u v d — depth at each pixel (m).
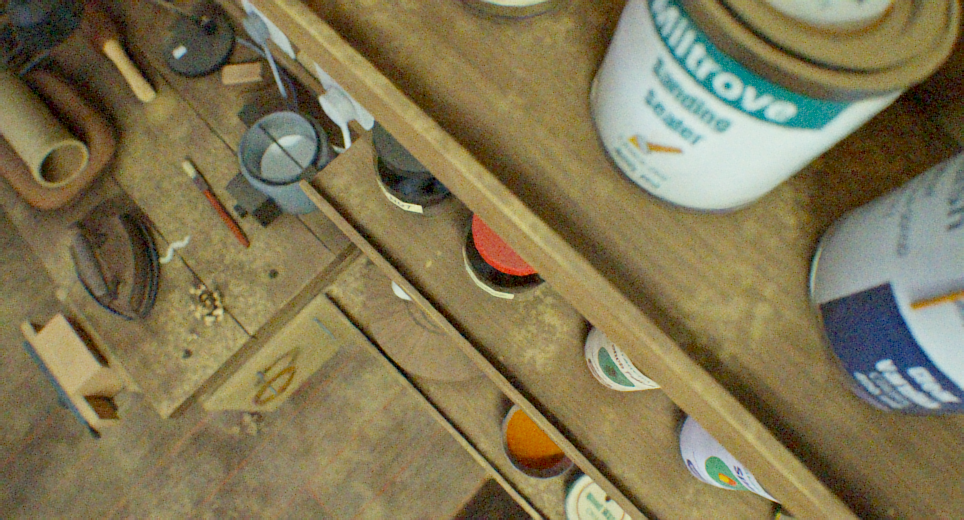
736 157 0.177
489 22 0.244
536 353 0.527
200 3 1.146
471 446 0.789
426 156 0.233
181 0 1.147
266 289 0.999
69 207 1.027
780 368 0.210
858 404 0.207
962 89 0.220
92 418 0.933
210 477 1.639
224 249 1.015
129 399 1.687
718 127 0.166
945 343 0.154
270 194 0.941
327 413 1.697
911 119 0.239
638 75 0.180
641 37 0.172
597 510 0.750
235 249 1.016
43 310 1.746
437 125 0.218
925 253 0.157
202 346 0.971
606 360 0.448
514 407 0.781
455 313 0.534
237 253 1.014
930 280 0.154
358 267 0.860
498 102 0.234
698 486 0.501
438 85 0.235
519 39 0.242
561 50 0.241
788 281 0.218
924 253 0.157
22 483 1.608
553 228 0.221
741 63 0.141
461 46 0.240
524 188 0.225
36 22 0.767
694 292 0.216
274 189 0.921
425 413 1.705
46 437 1.647
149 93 1.060
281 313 1.013
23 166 0.980
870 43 0.141
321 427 1.686
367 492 1.644
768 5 0.142
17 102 0.935
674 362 0.197
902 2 0.145
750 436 0.192
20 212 1.022
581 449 0.507
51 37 0.793
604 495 0.755
